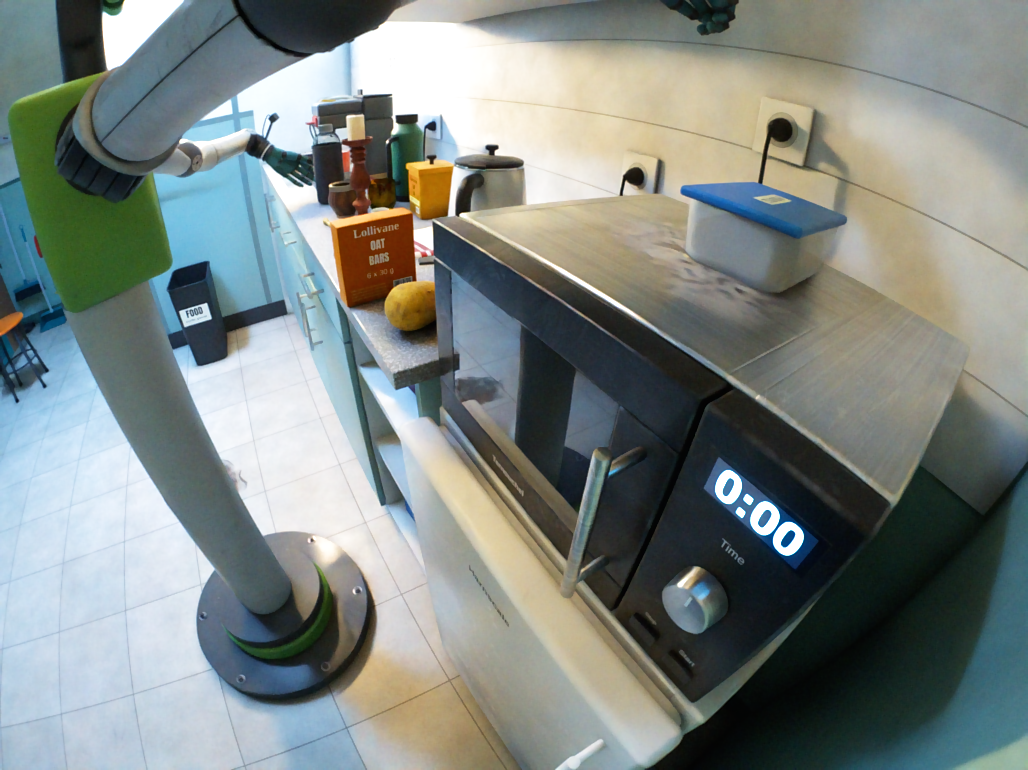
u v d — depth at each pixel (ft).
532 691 1.578
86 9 0.978
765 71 1.618
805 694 2.010
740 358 0.866
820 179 1.625
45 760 1.864
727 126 1.914
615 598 1.218
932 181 1.203
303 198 4.384
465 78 3.692
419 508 2.161
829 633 2.176
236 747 2.649
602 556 1.193
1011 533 0.952
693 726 1.063
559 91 2.797
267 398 6.268
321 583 3.655
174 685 2.936
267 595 3.191
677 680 1.055
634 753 0.982
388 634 3.729
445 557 2.028
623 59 2.256
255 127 6.122
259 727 2.840
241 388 6.419
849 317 1.084
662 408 0.853
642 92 2.252
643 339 0.913
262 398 6.261
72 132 0.839
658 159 2.332
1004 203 0.977
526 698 1.706
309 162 4.064
